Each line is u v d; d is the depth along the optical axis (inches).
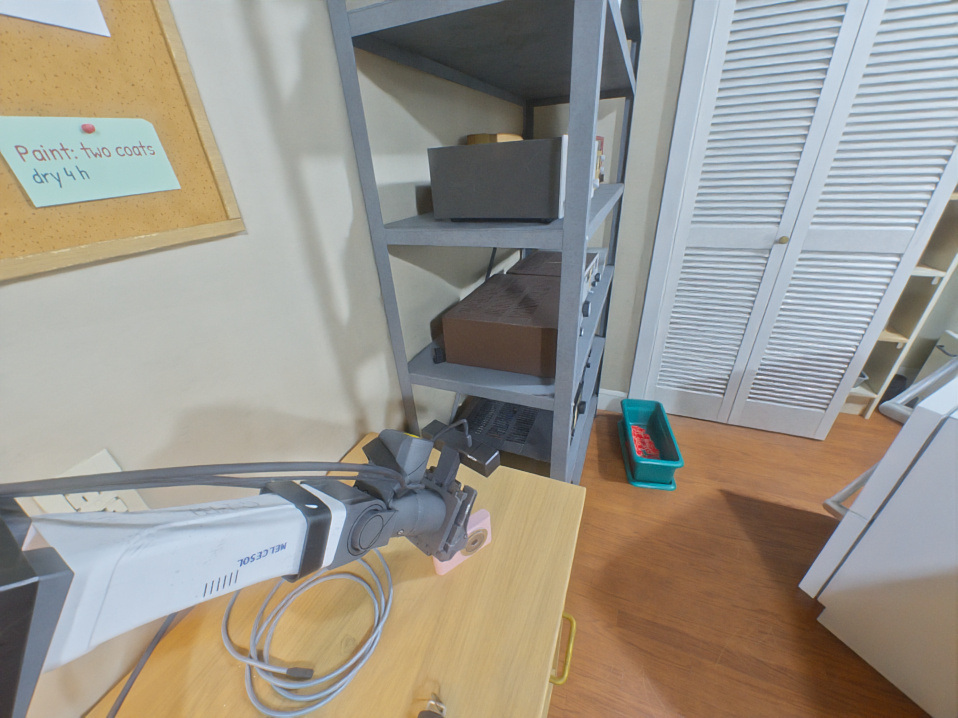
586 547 56.58
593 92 20.36
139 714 16.68
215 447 21.64
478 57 35.07
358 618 20.00
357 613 20.23
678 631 45.79
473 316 34.39
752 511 60.38
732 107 55.92
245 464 7.67
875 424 77.02
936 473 32.16
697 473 68.26
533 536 23.85
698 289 69.35
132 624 7.55
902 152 50.87
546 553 22.76
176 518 8.72
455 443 19.39
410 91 33.92
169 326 18.55
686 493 64.41
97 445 16.49
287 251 24.33
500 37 29.77
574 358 28.70
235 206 20.08
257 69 20.74
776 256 62.11
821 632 44.61
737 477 66.86
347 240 29.26
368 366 33.98
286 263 24.39
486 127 50.46
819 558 43.13
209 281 20.04
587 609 48.74
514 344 33.21
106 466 16.73
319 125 25.21
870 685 39.78
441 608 20.24
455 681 17.29
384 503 14.30
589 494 65.48
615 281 72.78
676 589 50.29
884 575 37.58
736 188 60.27
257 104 21.04
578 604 49.36
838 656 42.34
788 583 49.99
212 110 18.92
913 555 35.02
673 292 71.21
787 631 44.97
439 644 18.70
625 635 45.78
